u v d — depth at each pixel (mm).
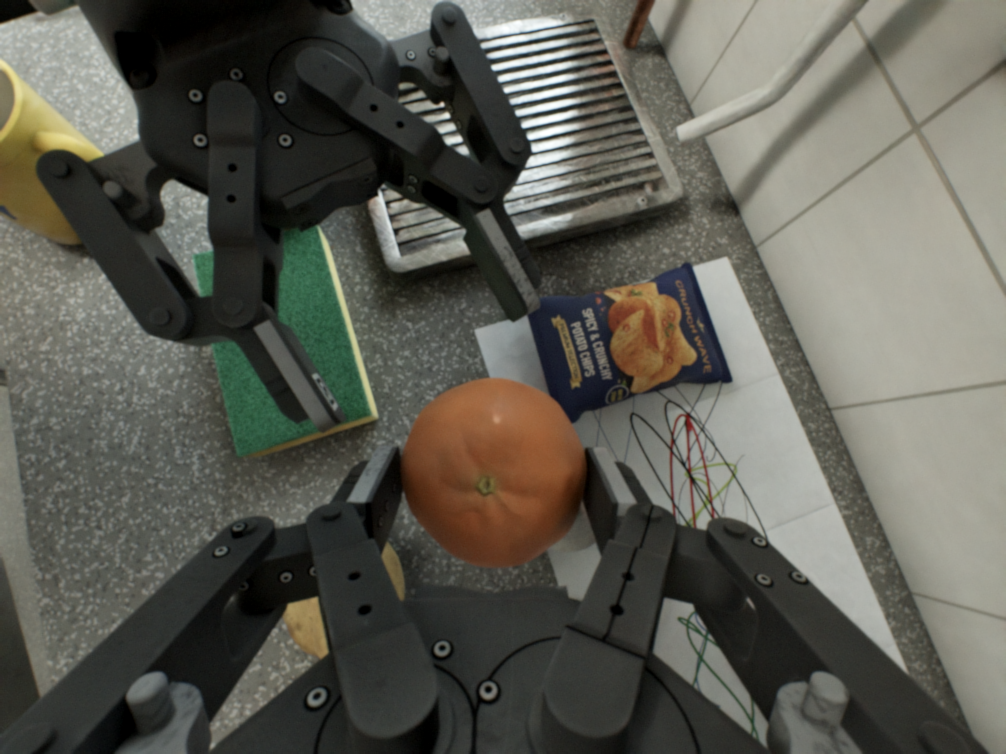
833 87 275
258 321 131
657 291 310
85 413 306
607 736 53
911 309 270
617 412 337
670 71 407
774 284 368
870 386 312
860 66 257
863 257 289
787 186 328
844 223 295
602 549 126
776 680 81
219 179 121
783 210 338
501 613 81
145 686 65
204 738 70
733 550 97
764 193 350
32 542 287
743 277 370
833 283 316
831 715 65
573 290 355
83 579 285
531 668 70
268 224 143
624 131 360
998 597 269
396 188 162
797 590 85
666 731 61
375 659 62
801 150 309
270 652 286
